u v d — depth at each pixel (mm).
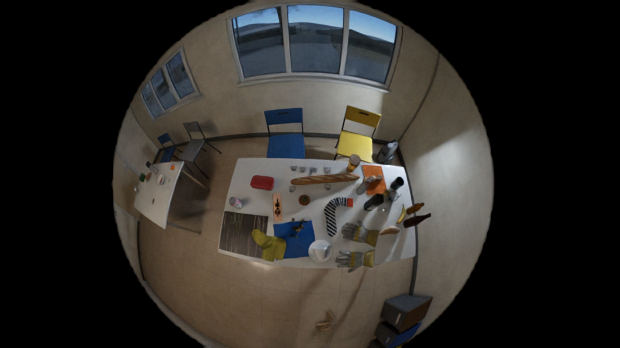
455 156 755
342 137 1554
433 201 1145
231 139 2222
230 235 859
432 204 1159
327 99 1503
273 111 1301
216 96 1387
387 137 1943
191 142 1662
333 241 840
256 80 1262
